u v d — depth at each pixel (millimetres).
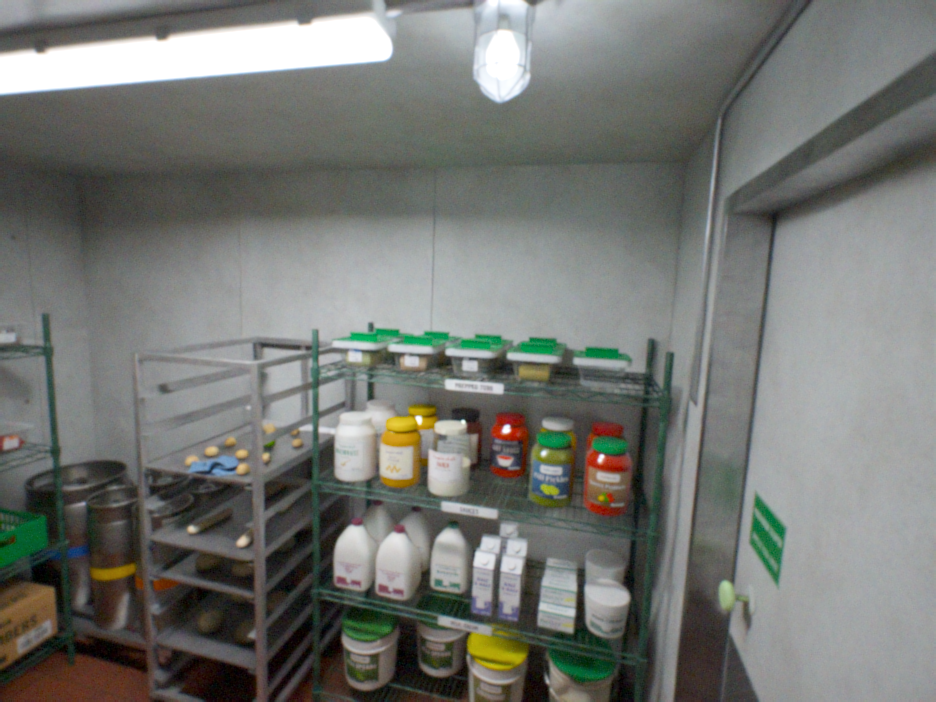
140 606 2056
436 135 1602
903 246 688
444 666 1980
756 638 1118
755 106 1032
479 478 2142
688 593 1317
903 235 689
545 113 1368
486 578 1714
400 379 2182
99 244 2522
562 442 1614
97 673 2135
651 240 1852
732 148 1187
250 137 1703
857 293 797
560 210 1923
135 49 953
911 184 680
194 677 2133
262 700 1709
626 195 1856
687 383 1512
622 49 996
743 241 1185
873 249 760
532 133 1545
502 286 2017
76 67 1004
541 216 1944
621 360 1499
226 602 2074
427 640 1973
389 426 1744
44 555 2220
